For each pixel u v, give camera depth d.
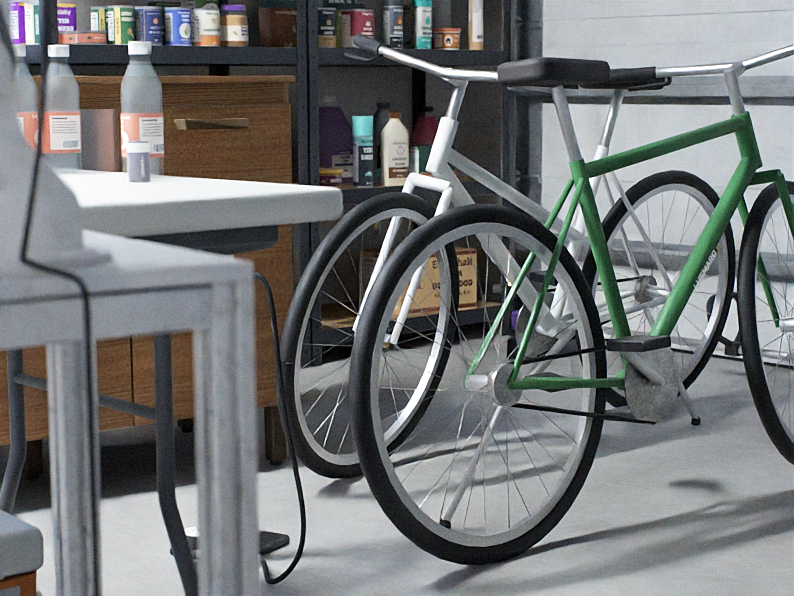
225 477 1.355
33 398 3.268
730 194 3.420
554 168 5.502
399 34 5.130
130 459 3.754
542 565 2.914
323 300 5.592
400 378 4.762
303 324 3.270
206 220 2.031
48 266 1.257
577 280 3.076
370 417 2.710
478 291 5.912
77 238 1.341
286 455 3.691
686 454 3.774
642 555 2.972
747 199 4.923
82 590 1.683
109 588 2.795
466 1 5.808
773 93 4.749
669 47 5.086
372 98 5.652
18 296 1.233
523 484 3.501
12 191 1.298
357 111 5.610
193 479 3.561
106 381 3.362
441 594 2.753
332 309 5.445
